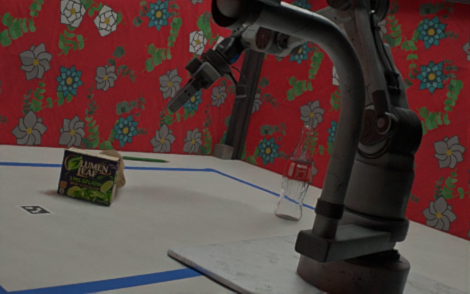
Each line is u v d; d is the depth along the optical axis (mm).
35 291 564
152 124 1484
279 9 513
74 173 926
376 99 706
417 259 1023
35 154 1176
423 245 1142
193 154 1619
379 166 726
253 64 1651
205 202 1106
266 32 987
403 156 740
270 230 1009
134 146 1458
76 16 1248
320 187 1537
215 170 1461
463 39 1311
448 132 1325
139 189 1090
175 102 1063
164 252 775
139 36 1387
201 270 726
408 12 1402
